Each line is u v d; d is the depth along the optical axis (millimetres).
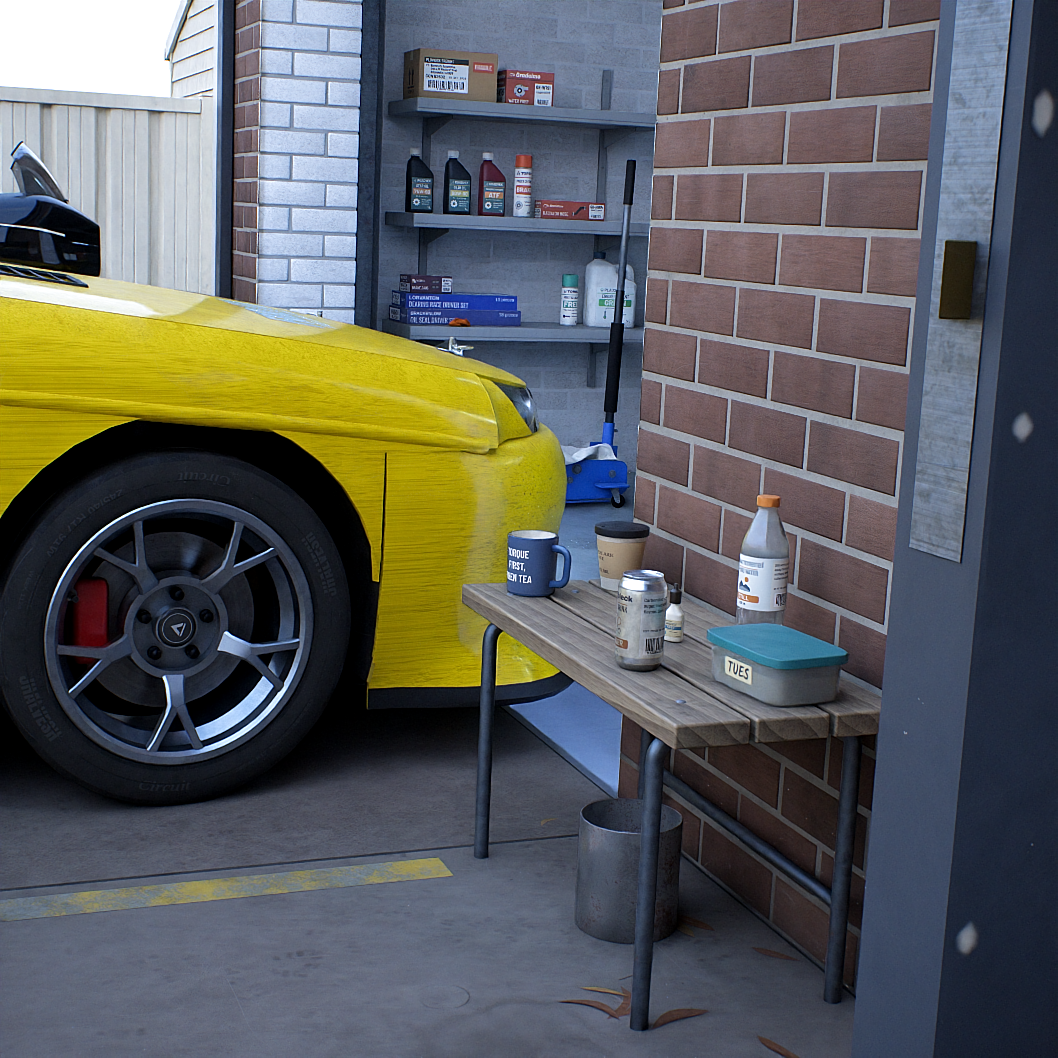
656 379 2891
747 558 2364
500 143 6670
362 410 2981
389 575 3056
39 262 5123
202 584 2933
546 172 6761
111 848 2745
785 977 2385
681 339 2794
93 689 3628
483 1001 2270
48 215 5140
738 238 2602
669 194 2824
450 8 6500
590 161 6817
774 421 2513
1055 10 456
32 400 2694
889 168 2219
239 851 2757
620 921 2465
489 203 6469
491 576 3179
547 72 6684
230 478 2875
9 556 2784
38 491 2884
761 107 2531
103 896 2554
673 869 2484
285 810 2954
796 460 2456
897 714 518
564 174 6789
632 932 2467
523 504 3182
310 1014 2211
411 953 2407
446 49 6523
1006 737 496
